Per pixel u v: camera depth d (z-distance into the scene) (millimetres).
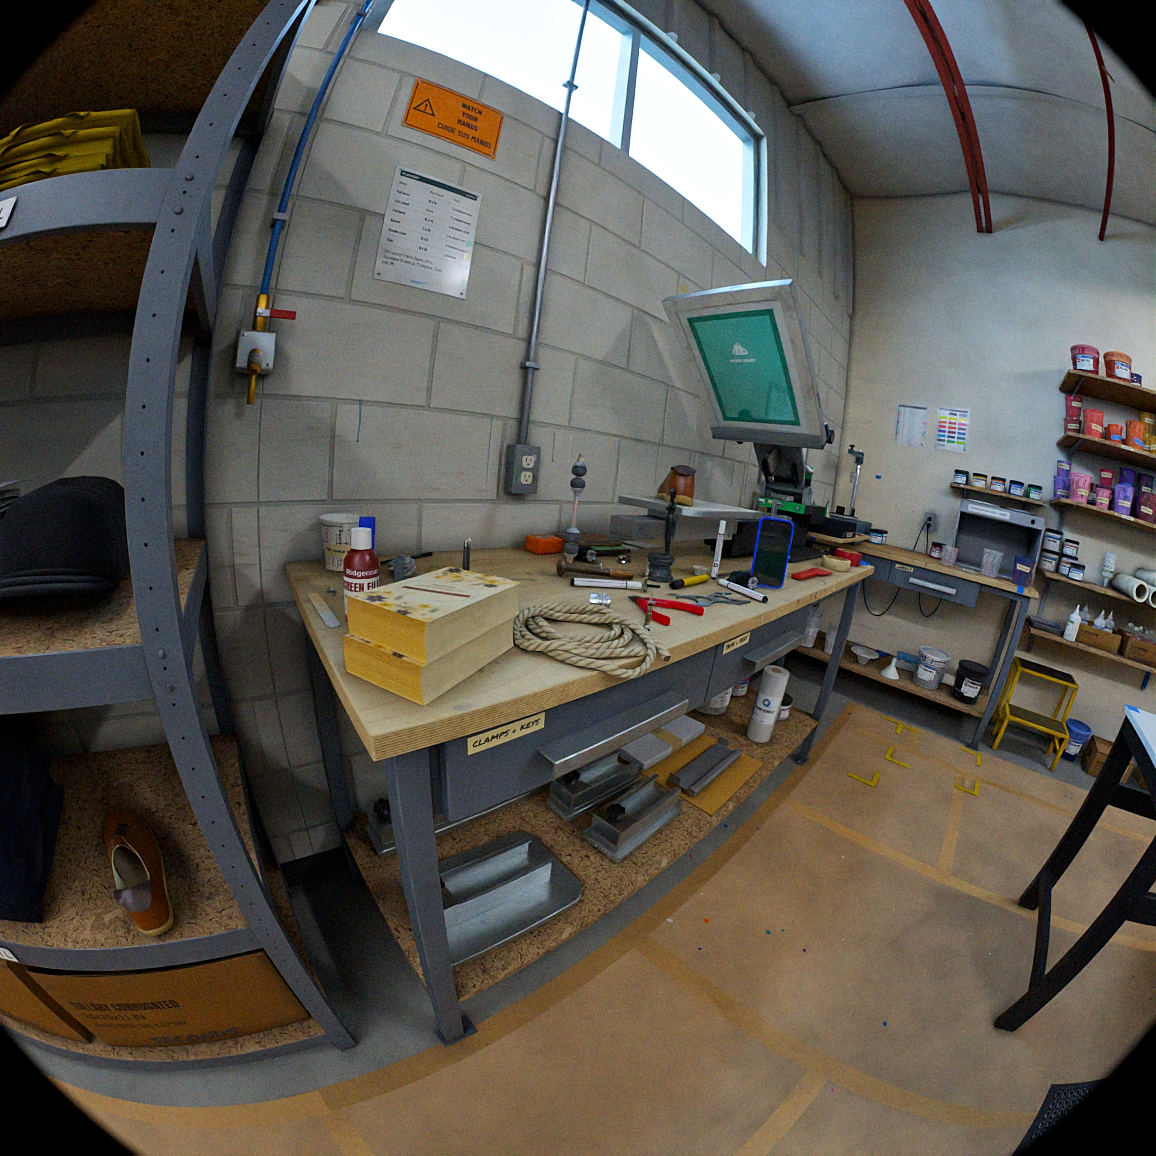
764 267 1655
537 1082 512
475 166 789
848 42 918
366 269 726
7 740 273
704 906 1011
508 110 776
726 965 816
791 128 1634
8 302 218
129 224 183
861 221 2292
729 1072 523
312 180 588
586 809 1112
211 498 652
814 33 945
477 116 736
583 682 495
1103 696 1425
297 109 498
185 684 309
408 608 409
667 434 1448
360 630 418
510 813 1080
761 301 982
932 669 1981
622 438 1316
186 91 287
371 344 783
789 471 1465
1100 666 1462
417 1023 607
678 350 1391
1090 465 1485
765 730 1487
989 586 1677
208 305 438
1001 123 907
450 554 988
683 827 1076
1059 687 1673
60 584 243
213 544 671
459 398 945
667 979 785
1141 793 497
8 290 192
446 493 984
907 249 2109
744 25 1053
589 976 791
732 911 989
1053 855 704
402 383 850
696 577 948
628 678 518
